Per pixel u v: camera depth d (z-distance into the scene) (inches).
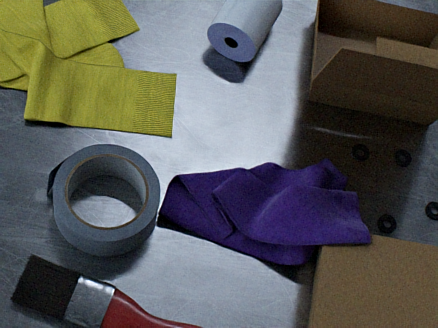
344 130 35.33
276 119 35.75
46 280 31.52
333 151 34.79
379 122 35.49
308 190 31.56
